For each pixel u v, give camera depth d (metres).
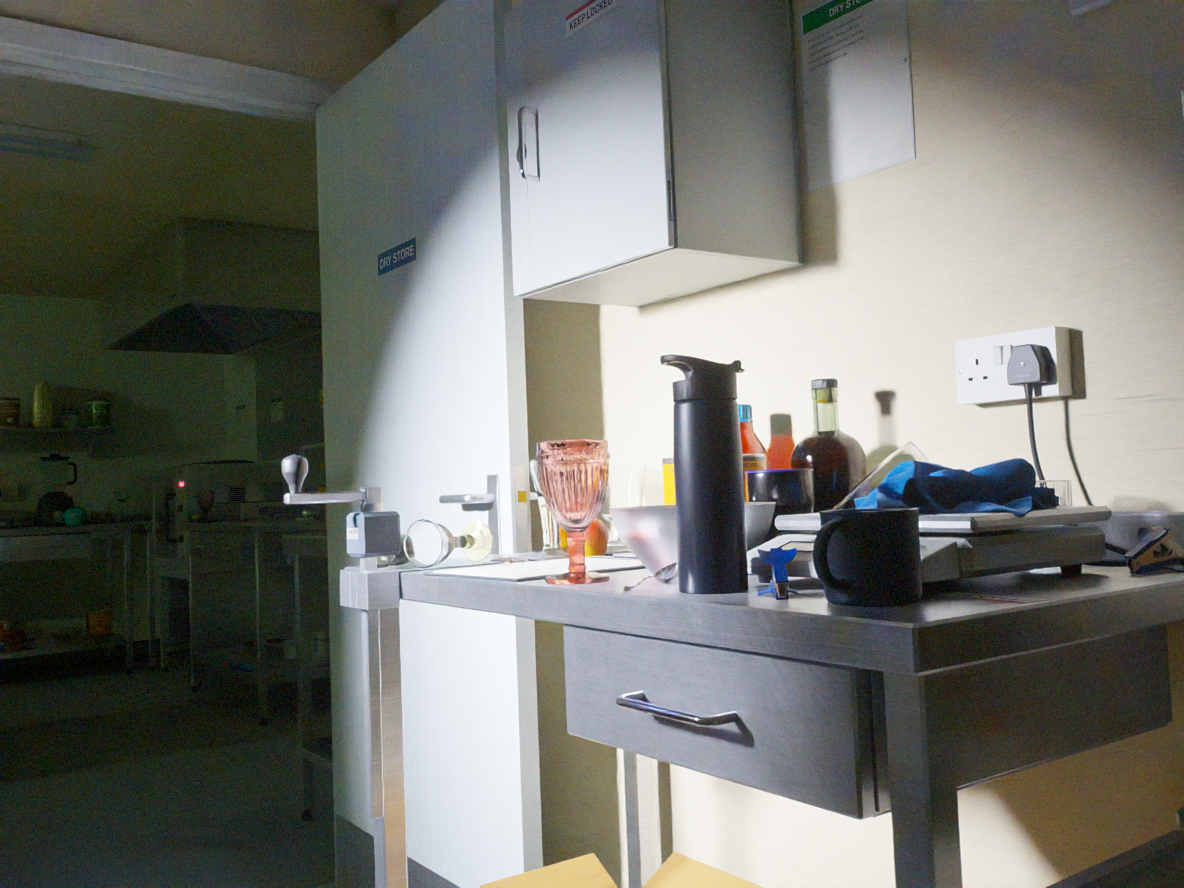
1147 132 1.283
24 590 6.679
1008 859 1.436
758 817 1.822
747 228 1.663
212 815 3.463
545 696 2.365
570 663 1.220
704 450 1.096
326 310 2.766
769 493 1.406
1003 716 0.996
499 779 2.054
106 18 2.546
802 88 1.736
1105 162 1.325
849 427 1.657
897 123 1.579
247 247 5.215
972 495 1.169
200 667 5.840
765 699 0.965
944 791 0.856
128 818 3.470
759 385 1.817
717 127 1.639
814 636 0.901
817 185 1.707
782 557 1.042
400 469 2.409
